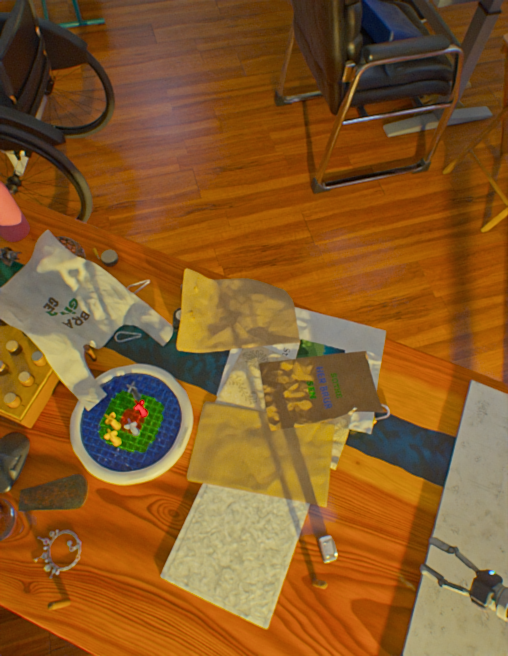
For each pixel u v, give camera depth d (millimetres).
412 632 847
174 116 2490
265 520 927
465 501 949
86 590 868
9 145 1765
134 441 982
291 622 857
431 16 2383
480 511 942
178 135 2430
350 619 862
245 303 1141
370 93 1950
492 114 2536
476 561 902
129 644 834
